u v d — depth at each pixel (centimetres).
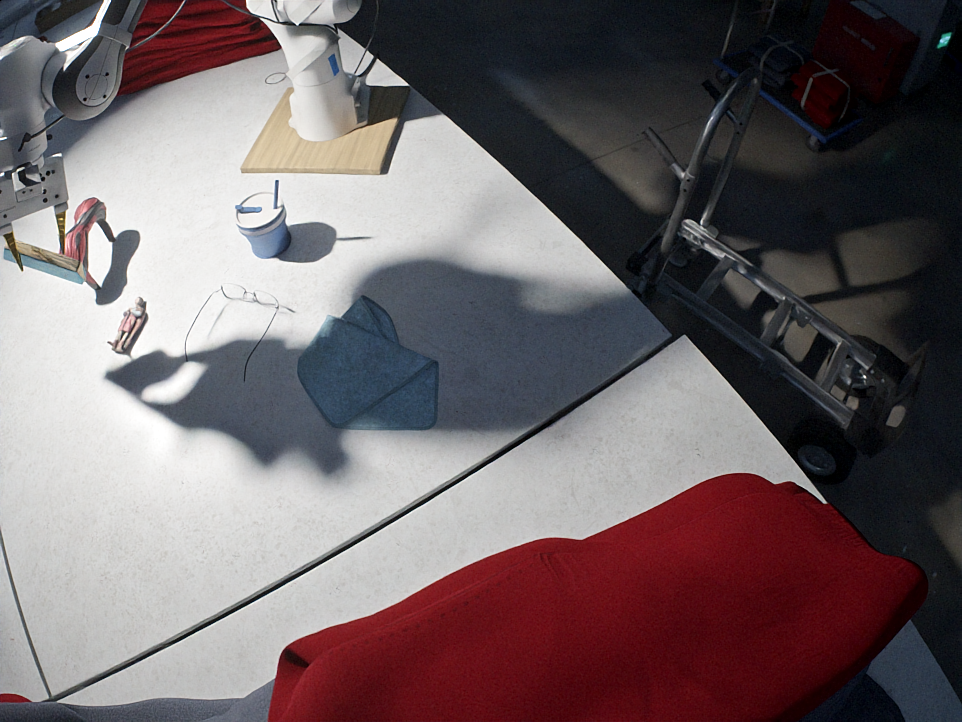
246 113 128.8
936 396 185.5
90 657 67.0
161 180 117.8
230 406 89.0
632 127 260.7
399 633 38.6
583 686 35.4
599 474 83.0
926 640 137.4
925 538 156.7
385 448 85.5
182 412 88.5
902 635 66.1
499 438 86.2
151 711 49.1
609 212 230.8
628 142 254.5
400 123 123.5
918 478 168.7
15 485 80.7
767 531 47.6
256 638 71.0
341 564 76.8
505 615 39.9
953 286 215.2
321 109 112.5
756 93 139.3
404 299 98.8
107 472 82.8
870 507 165.1
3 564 73.0
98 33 54.1
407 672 36.9
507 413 88.2
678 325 203.1
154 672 67.1
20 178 57.1
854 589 40.8
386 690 36.0
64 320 98.6
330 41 101.8
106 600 72.1
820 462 162.4
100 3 192.8
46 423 87.1
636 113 266.9
